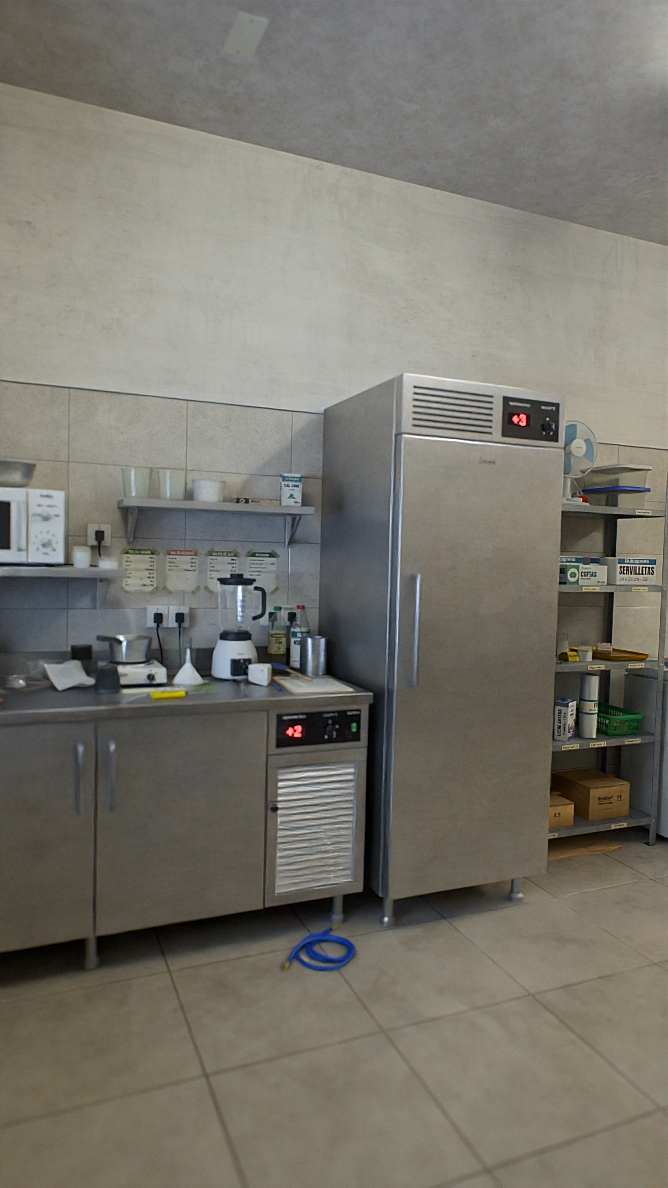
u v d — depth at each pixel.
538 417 2.787
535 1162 1.699
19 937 2.267
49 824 2.282
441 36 2.395
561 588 3.321
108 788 2.344
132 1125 1.776
